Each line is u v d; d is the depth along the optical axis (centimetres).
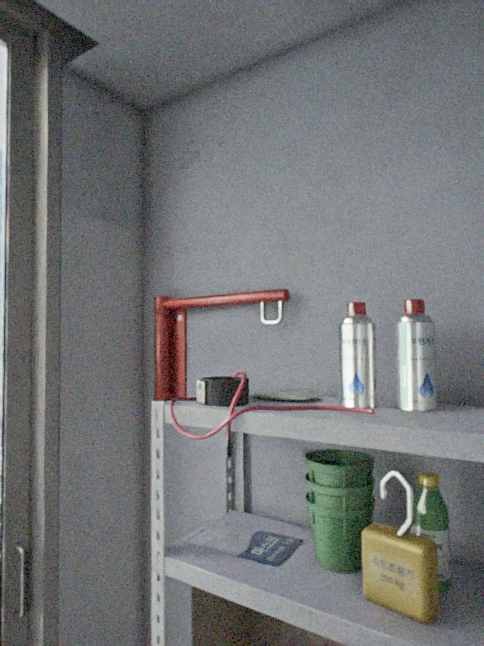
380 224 95.6
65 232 114.0
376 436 65.1
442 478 87.3
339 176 101.1
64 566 110.9
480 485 83.6
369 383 81.0
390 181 94.6
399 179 93.6
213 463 118.9
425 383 76.8
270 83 112.2
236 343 115.8
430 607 65.1
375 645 64.3
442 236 88.5
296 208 107.1
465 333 85.7
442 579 74.0
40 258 110.8
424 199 90.7
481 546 83.2
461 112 87.2
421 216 90.9
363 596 73.2
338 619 67.6
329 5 94.8
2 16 107.2
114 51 109.0
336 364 100.3
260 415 76.3
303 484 104.0
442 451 60.1
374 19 97.6
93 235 121.0
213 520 104.8
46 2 93.2
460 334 86.2
